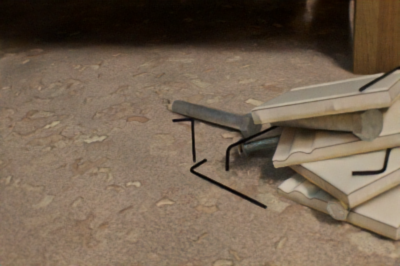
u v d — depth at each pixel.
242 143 0.565
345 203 0.420
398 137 0.439
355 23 0.726
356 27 0.728
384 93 0.404
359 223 0.441
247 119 0.599
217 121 0.636
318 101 0.436
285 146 0.505
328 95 0.437
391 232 0.419
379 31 0.722
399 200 0.443
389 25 0.714
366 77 0.502
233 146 0.548
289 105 0.451
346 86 0.466
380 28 0.720
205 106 0.659
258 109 0.468
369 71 0.753
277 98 0.499
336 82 0.520
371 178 0.417
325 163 0.468
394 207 0.435
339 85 0.485
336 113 0.430
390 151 0.444
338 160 0.465
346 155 0.469
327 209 0.441
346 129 0.453
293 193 0.487
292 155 0.481
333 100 0.428
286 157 0.485
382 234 0.427
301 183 0.492
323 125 0.474
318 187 0.484
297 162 0.484
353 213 0.442
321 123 0.475
